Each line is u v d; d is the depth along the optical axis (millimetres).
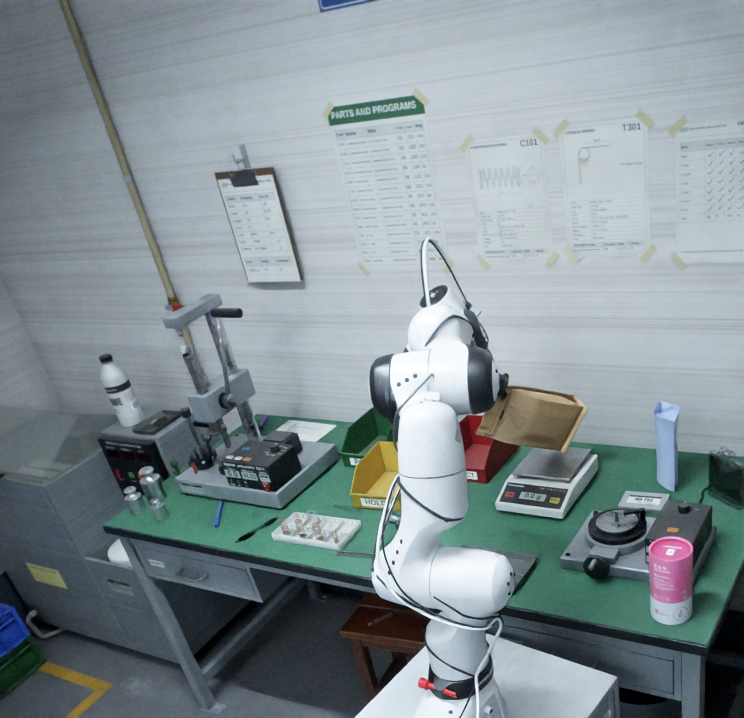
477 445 2452
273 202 2369
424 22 1904
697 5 1635
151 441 2800
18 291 3236
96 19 2327
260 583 2334
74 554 2971
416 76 1986
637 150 1844
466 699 1506
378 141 2131
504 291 2212
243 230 2482
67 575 3100
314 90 2135
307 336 2646
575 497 2087
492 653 1748
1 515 3071
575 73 1814
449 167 2081
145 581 2595
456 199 2123
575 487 2075
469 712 1506
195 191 2519
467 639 1436
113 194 2689
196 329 2876
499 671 1700
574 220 2006
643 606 1739
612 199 1933
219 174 2405
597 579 1824
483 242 2156
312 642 3147
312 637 3172
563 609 1778
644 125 1807
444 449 1288
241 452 2377
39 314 3258
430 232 2213
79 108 2546
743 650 2542
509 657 1728
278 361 2775
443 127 2028
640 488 2110
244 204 2423
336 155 2213
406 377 1327
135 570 2585
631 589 1791
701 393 2112
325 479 2459
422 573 1377
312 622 3249
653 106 1778
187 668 2815
